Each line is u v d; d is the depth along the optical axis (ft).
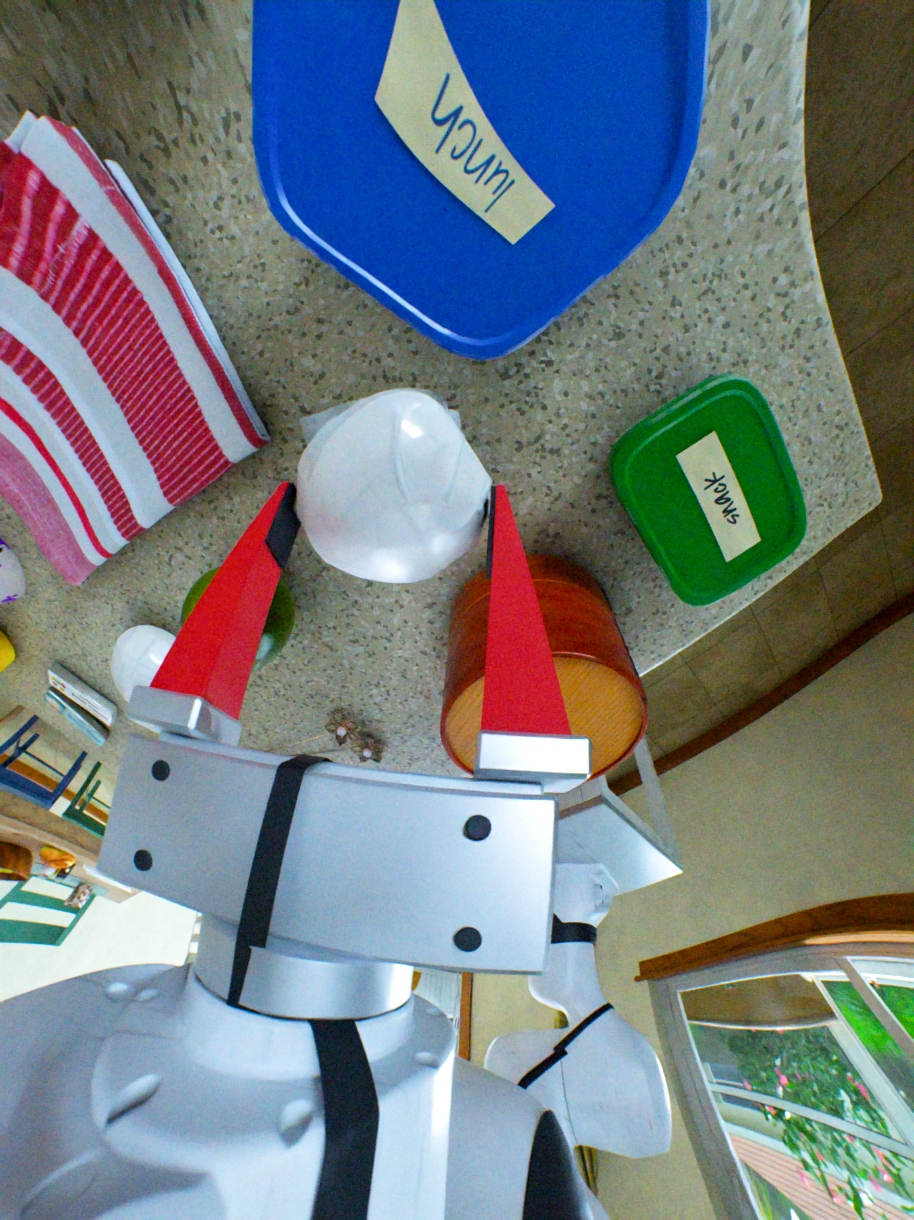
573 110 0.345
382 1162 0.184
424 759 1.271
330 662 1.068
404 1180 0.191
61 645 1.119
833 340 0.563
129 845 0.300
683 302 0.567
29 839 4.143
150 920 8.285
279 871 0.283
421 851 0.307
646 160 0.362
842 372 0.589
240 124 0.459
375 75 0.341
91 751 1.489
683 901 4.193
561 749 0.360
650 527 0.673
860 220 2.301
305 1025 0.219
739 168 0.458
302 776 0.333
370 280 0.461
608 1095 1.261
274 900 0.286
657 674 4.943
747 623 4.453
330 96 0.349
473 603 0.823
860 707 3.869
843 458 0.677
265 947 0.244
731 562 0.696
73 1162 0.169
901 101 2.096
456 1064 0.441
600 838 2.027
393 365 0.676
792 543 0.655
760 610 4.341
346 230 0.421
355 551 0.521
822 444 0.669
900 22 1.993
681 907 4.155
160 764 0.334
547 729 0.381
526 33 0.326
